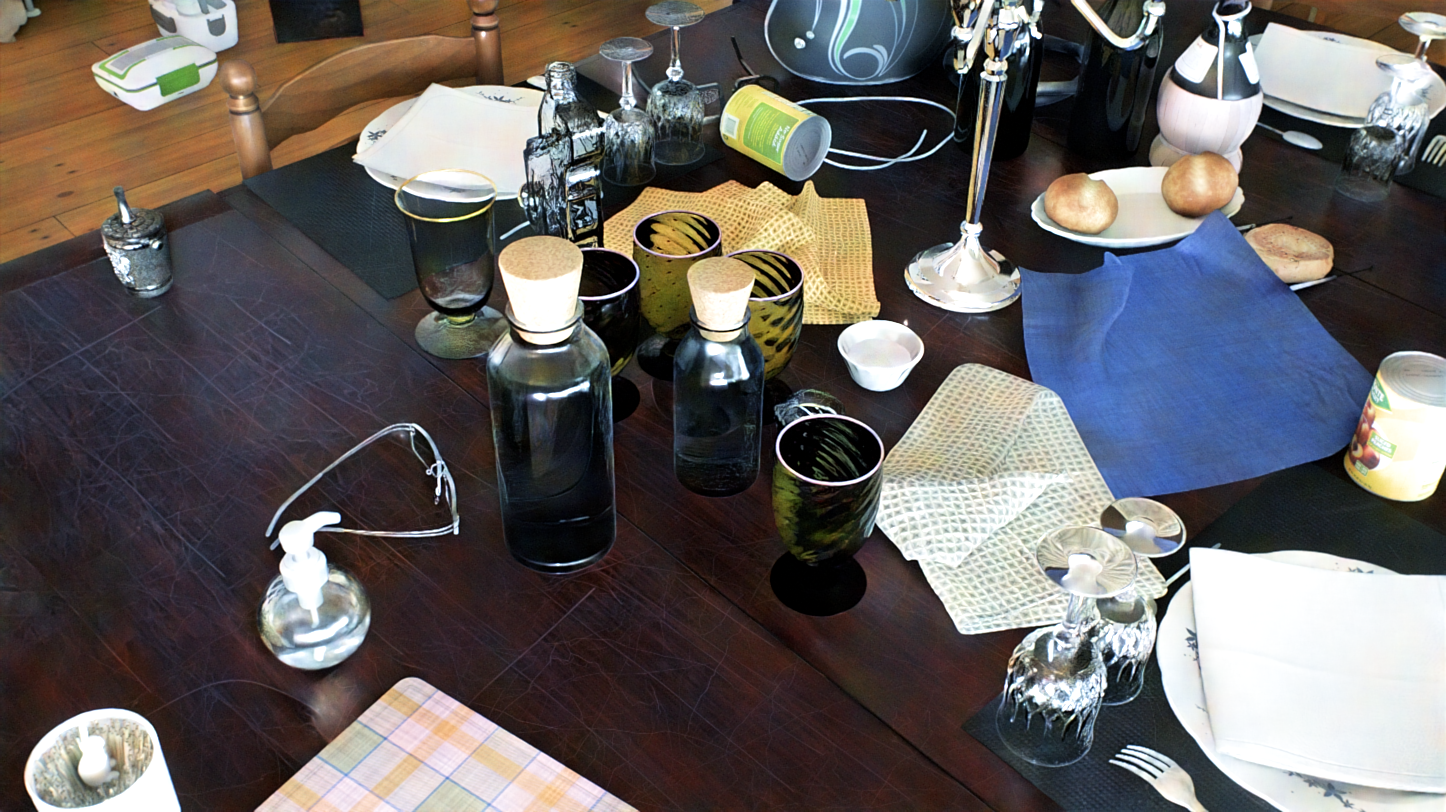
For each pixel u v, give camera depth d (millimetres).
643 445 1247
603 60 1840
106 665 1041
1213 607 1068
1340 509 1198
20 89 3379
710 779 975
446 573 1121
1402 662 1045
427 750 985
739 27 1928
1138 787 974
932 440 1253
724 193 1580
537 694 1029
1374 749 983
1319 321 1416
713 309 1089
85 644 1056
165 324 1371
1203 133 1575
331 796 954
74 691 1022
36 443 1231
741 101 1608
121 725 921
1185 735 1010
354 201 1550
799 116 1571
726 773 979
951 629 1087
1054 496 1198
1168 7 2011
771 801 962
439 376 1317
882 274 1465
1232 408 1303
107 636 1063
